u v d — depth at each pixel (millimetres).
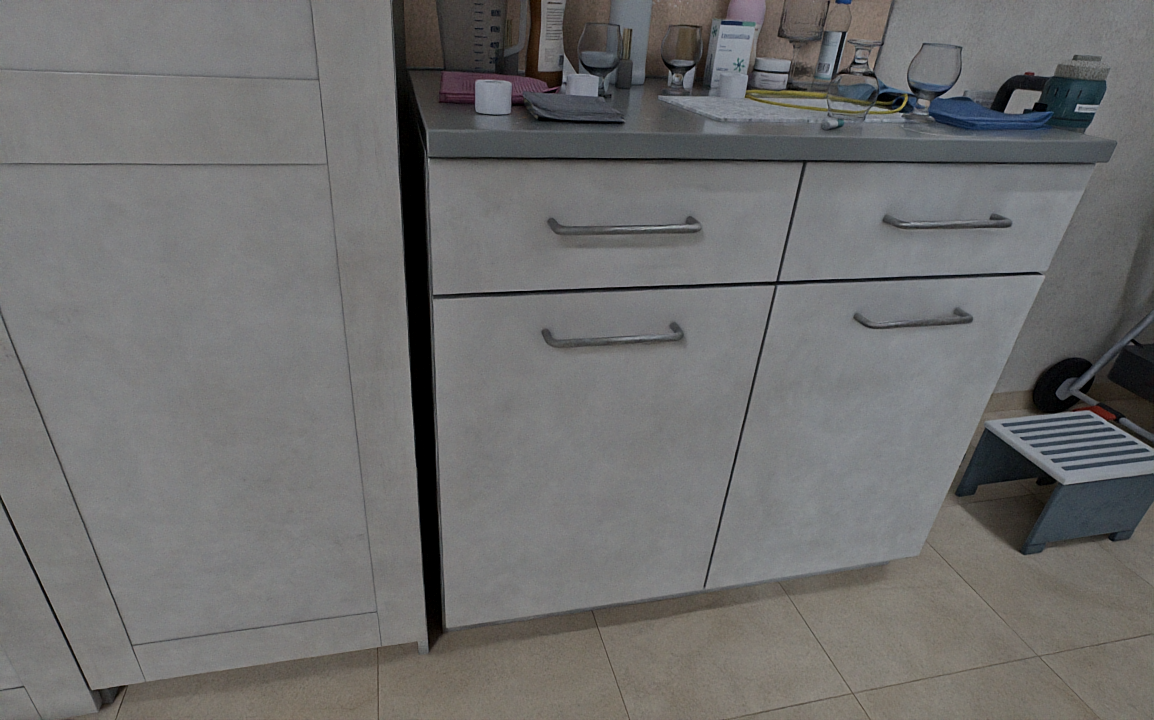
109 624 957
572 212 812
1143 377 1793
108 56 628
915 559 1452
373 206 751
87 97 638
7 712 995
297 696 1094
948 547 1491
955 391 1126
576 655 1195
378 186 742
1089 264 1806
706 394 1002
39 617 924
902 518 1267
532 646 1206
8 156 647
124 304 743
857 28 1324
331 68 673
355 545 992
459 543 1038
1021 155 902
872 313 999
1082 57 1252
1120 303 1910
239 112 674
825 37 1218
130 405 804
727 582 1240
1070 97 1259
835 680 1179
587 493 1047
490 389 911
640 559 1152
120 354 770
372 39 669
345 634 1077
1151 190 1726
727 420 1038
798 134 822
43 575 891
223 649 1032
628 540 1121
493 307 851
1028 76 1368
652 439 1022
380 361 849
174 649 1009
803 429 1087
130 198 692
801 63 1333
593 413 971
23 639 936
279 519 937
